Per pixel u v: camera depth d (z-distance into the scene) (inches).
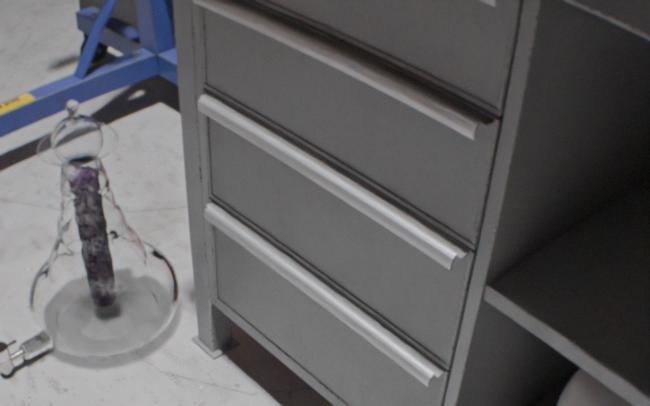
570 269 35.62
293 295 46.85
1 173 74.84
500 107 28.82
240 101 41.15
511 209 32.24
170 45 77.98
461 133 31.09
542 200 33.73
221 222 47.28
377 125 34.49
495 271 34.55
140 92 85.14
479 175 31.54
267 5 35.46
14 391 56.61
